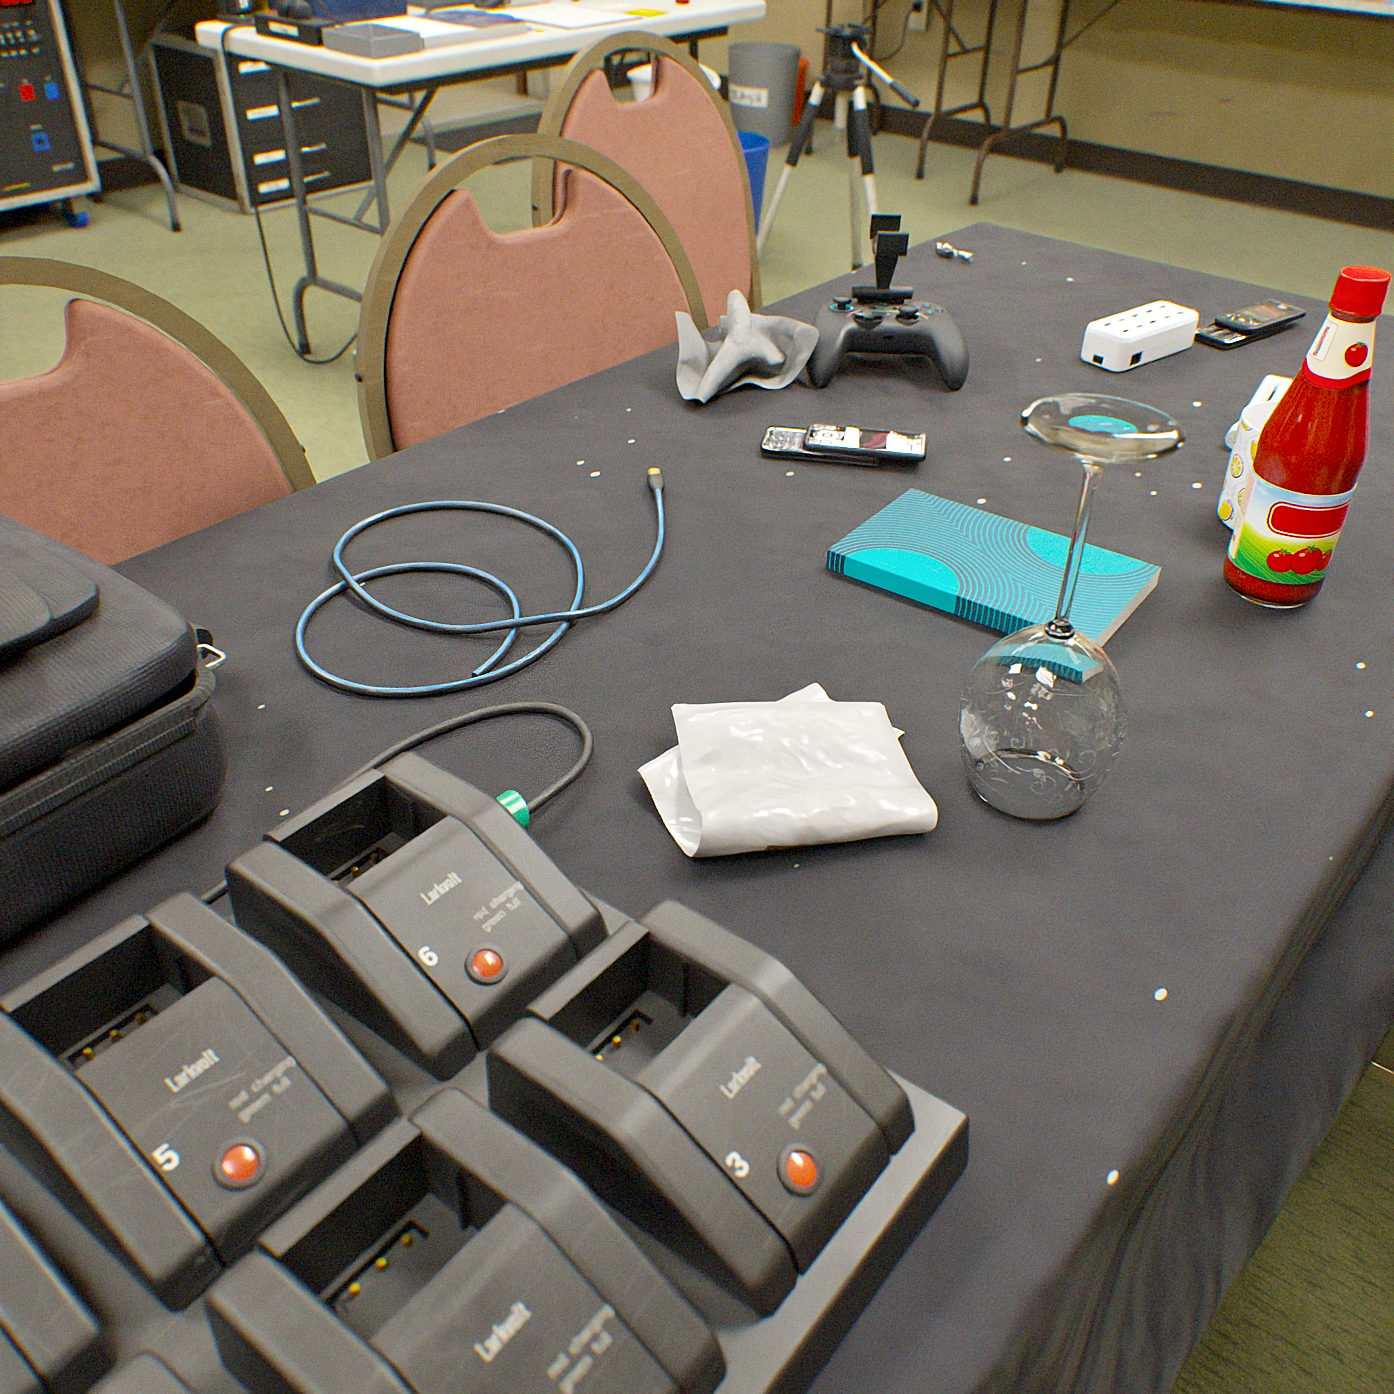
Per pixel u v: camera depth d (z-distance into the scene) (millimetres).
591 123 1710
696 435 1159
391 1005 551
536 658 862
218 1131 497
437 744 790
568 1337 431
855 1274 488
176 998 569
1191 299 1484
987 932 672
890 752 768
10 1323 439
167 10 4015
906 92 2937
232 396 1036
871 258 4014
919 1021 623
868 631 903
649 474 1073
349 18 2875
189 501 1035
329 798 623
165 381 1001
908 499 1032
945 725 816
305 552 975
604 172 1315
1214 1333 1271
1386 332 1404
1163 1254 794
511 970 581
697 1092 498
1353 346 838
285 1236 439
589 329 1339
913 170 4896
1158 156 4737
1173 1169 767
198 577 943
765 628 903
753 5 3260
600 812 742
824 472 1104
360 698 827
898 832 721
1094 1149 565
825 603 932
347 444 2860
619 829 731
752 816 698
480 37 2732
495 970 576
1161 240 4231
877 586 952
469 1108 482
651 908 571
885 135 5349
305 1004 536
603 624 903
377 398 1232
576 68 1689
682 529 1017
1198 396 1255
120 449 995
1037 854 721
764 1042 521
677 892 691
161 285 3677
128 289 979
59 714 613
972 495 1075
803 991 541
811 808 707
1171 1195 804
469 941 581
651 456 1122
